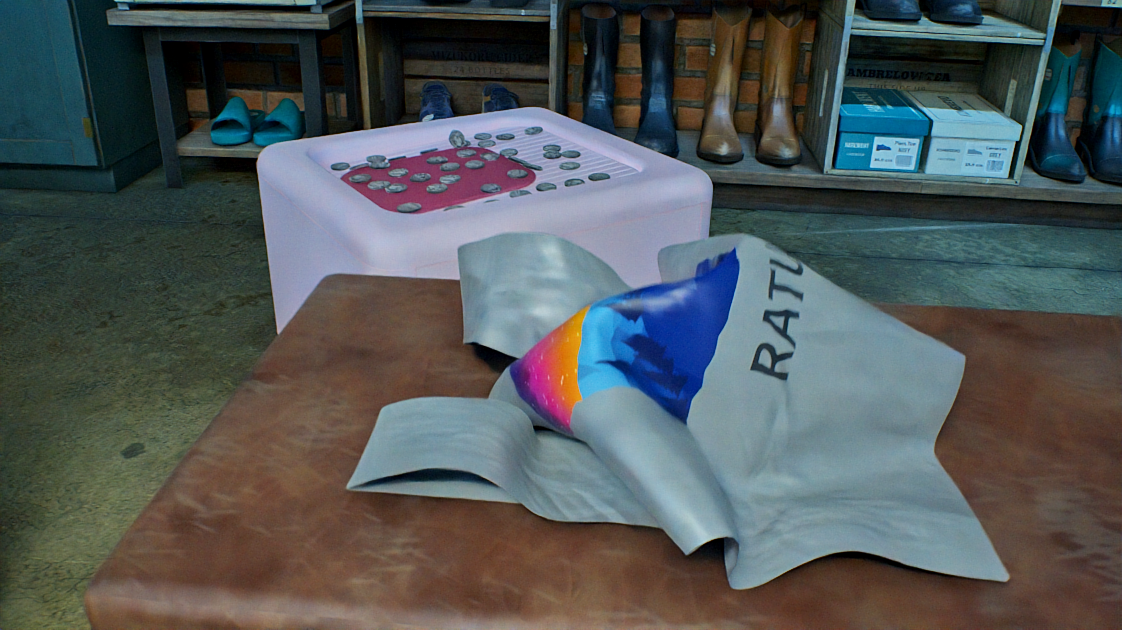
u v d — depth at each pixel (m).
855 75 2.271
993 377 0.579
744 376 0.441
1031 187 2.022
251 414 0.523
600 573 0.413
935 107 2.100
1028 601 0.400
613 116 2.407
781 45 2.122
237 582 0.401
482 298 0.522
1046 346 0.619
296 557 0.417
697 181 1.088
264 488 0.462
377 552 0.421
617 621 0.387
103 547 1.047
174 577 0.402
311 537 0.429
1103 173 2.066
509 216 0.959
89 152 2.053
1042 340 0.627
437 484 0.467
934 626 0.386
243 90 2.463
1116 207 2.055
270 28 2.000
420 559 0.418
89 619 0.401
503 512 0.450
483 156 1.166
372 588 0.400
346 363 0.578
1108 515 0.455
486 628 0.386
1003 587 0.408
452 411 0.480
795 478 0.467
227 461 0.482
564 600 0.397
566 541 0.432
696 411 0.447
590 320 0.429
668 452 0.388
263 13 1.938
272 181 1.116
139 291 1.667
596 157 1.182
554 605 0.394
